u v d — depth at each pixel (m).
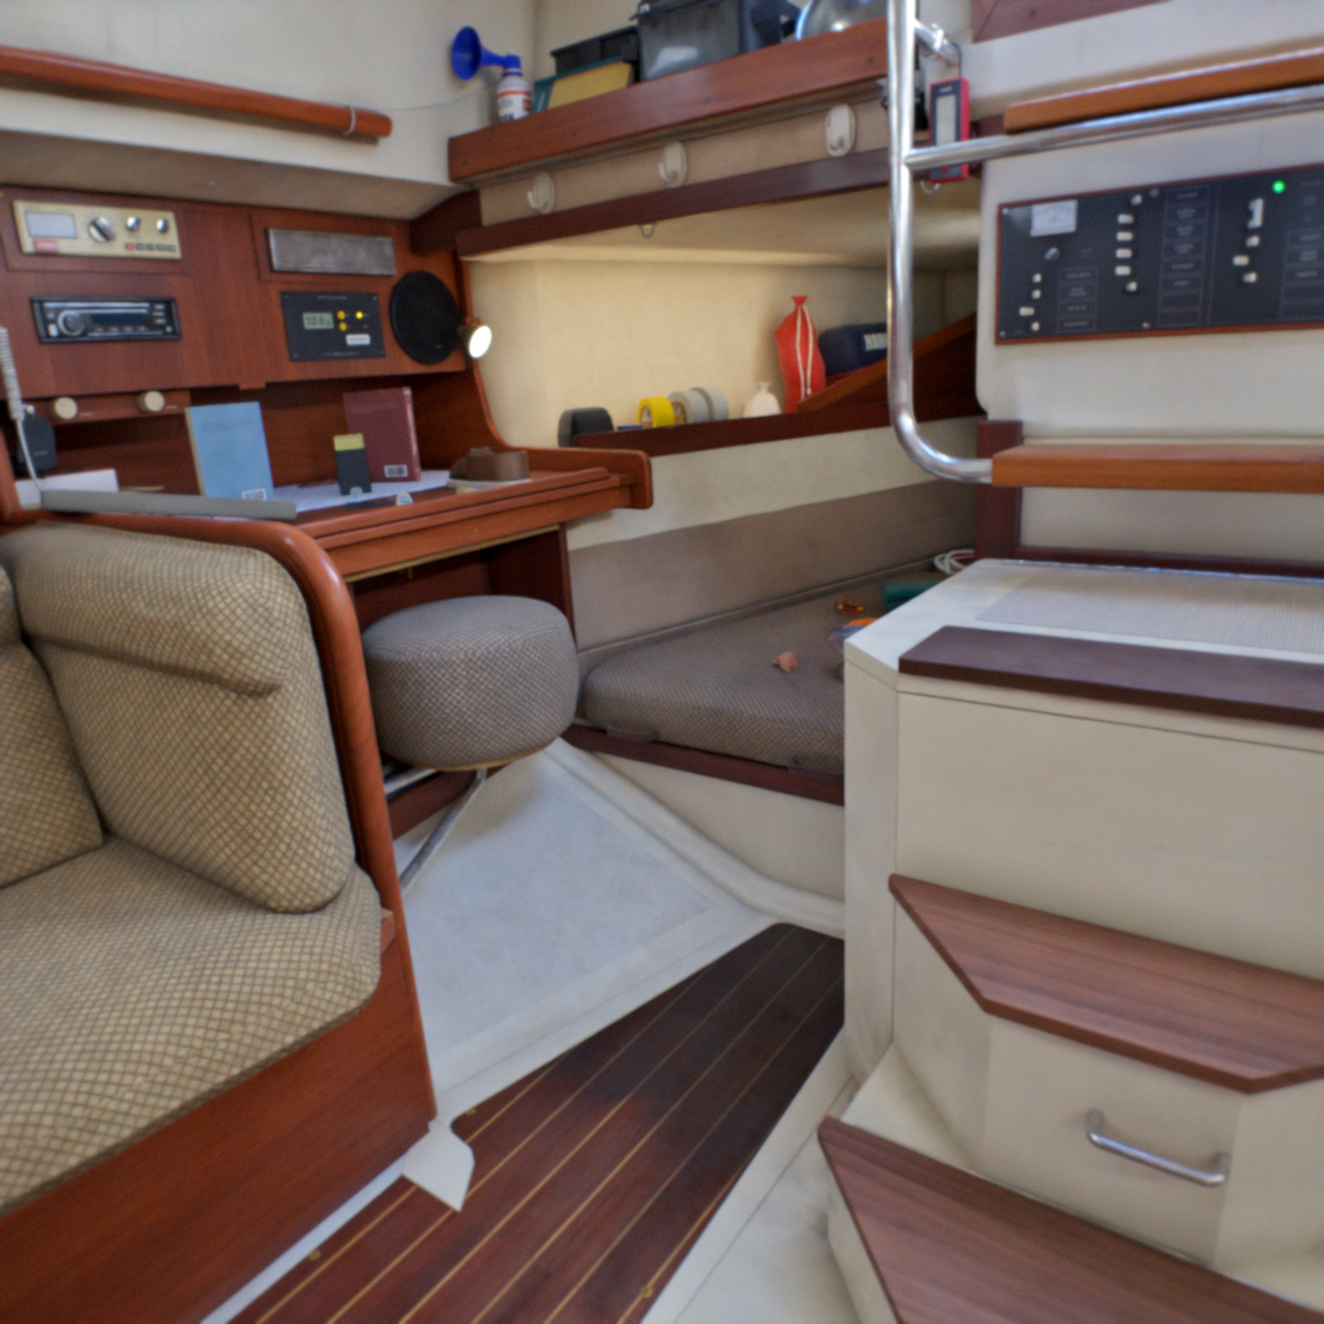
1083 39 1.254
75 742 1.172
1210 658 0.921
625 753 1.815
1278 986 0.824
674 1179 1.135
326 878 0.988
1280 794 0.823
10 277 1.484
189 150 1.493
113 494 1.334
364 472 1.928
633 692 1.772
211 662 0.949
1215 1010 0.801
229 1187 0.992
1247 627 1.069
